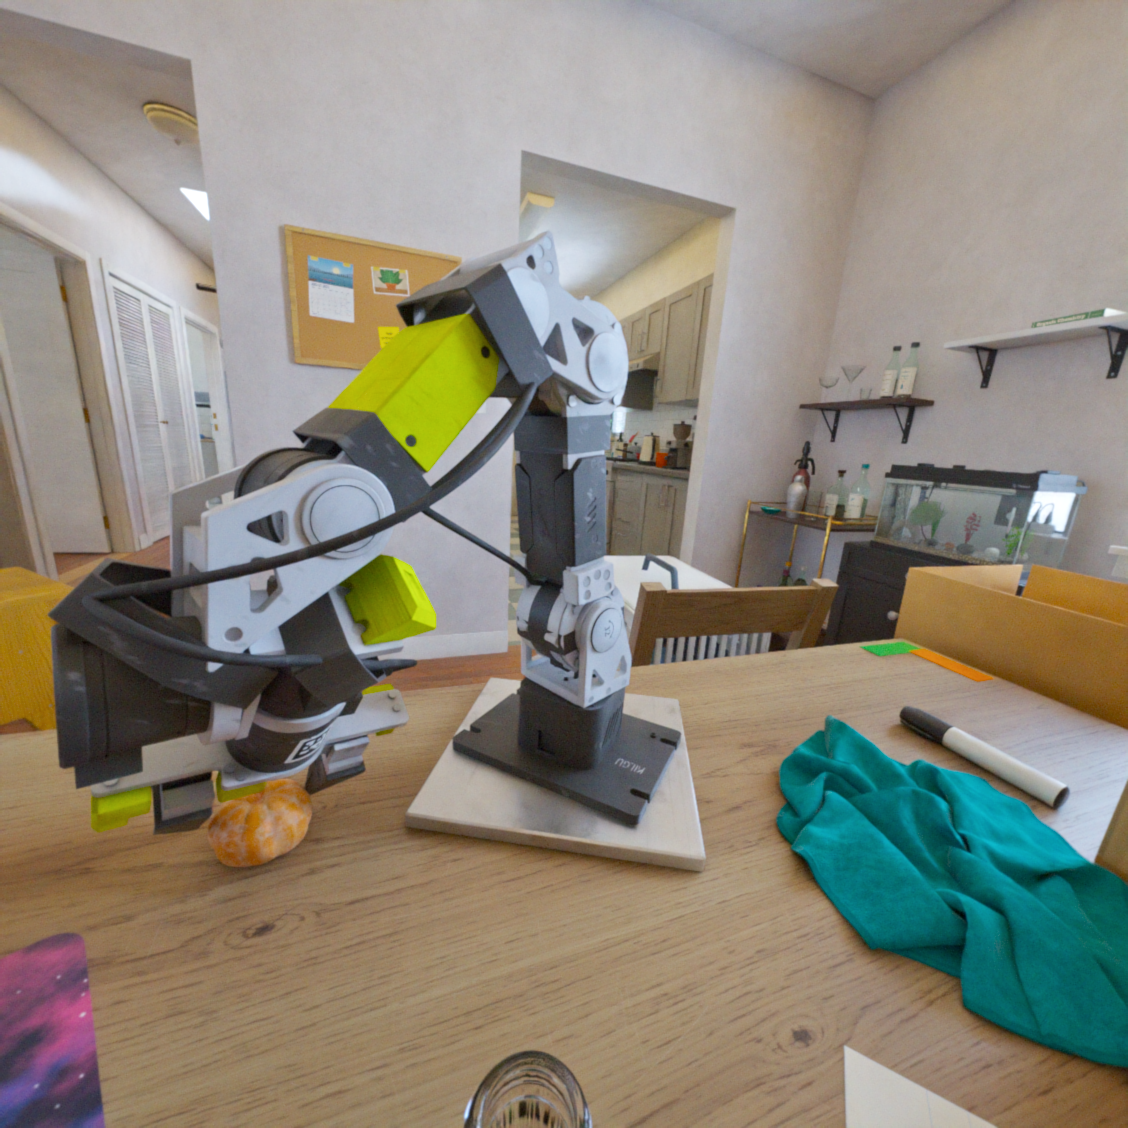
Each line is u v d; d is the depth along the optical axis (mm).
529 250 257
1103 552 1613
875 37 1992
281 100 1625
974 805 396
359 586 253
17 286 3167
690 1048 238
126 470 3677
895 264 2255
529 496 366
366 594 250
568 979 265
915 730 525
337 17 1618
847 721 546
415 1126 205
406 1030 238
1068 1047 243
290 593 207
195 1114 204
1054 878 338
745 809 401
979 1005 259
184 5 1495
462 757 422
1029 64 1763
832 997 264
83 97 2689
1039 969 270
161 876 310
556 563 365
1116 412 1575
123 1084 212
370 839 348
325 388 1882
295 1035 233
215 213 1644
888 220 2281
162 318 4523
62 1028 229
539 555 376
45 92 2667
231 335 1743
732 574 2787
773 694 597
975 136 1932
